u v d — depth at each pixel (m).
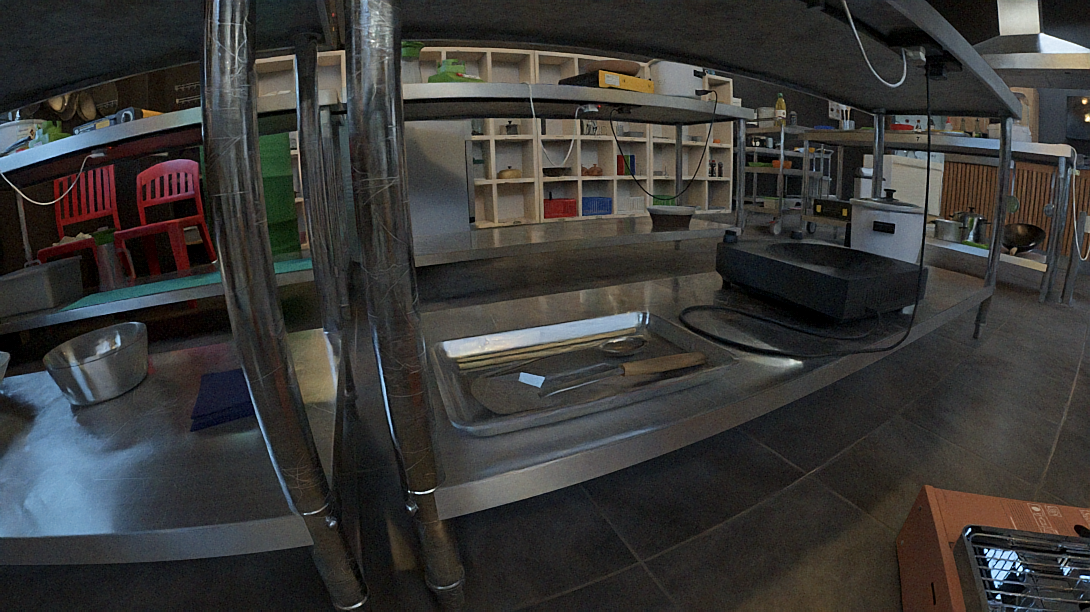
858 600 0.371
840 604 0.374
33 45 0.313
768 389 0.513
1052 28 2.518
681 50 0.898
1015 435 0.563
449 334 0.750
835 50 0.730
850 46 0.683
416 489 0.363
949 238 1.825
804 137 2.624
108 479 0.326
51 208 1.541
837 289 0.656
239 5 0.215
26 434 0.367
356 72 0.261
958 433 0.622
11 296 1.002
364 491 0.637
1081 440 0.475
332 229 1.379
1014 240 1.640
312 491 0.328
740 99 4.903
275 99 1.165
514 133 3.765
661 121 2.339
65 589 0.329
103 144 0.974
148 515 0.292
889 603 0.352
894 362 0.953
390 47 0.263
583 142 4.304
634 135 4.164
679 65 1.748
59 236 1.563
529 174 4.000
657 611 0.420
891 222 1.057
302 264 1.486
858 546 0.450
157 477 0.346
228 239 0.255
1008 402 0.673
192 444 0.411
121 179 2.047
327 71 3.241
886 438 0.662
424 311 1.547
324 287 0.748
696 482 0.635
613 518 0.577
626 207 4.694
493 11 0.664
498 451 0.426
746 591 0.426
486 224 3.853
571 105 1.795
